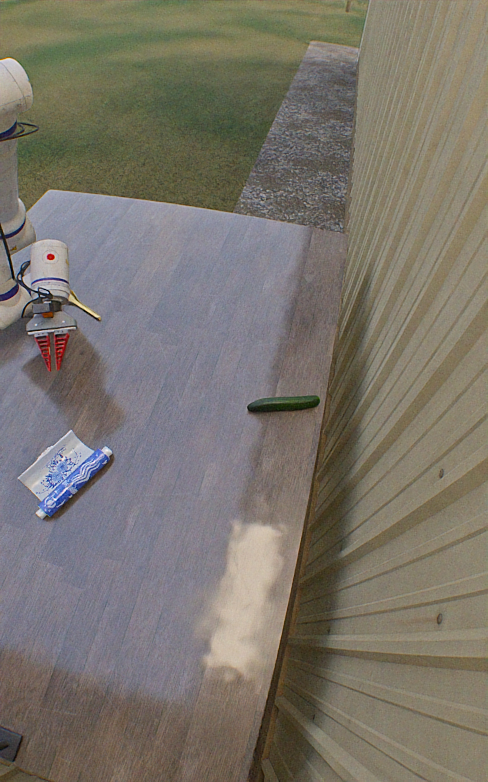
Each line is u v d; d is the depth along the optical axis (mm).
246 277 1491
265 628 879
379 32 2853
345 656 826
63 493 989
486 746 317
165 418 1165
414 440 784
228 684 808
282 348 1320
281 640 1554
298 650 1301
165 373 1248
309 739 803
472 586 447
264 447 1131
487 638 362
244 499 1049
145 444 1119
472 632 410
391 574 724
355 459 1238
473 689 376
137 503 1028
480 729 333
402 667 556
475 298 640
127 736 733
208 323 1363
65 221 1642
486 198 638
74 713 750
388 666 604
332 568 1141
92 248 1549
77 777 677
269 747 1223
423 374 826
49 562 931
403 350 1001
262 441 1141
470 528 494
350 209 2901
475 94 686
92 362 1257
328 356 1312
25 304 1144
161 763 707
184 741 736
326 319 1398
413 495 728
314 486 1789
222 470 1089
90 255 1526
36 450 1089
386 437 930
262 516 1027
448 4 980
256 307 1412
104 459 1052
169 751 722
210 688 801
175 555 963
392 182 1538
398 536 746
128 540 975
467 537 498
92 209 1692
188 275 1483
